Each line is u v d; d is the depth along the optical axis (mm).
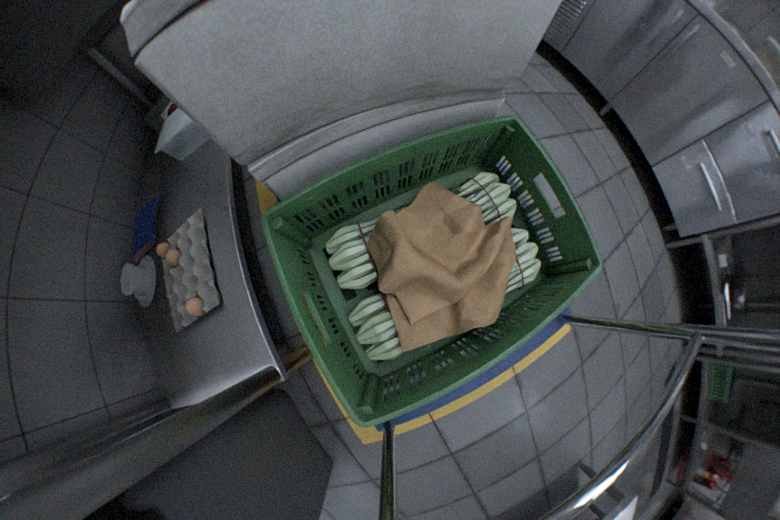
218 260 368
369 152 312
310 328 252
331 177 268
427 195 366
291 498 252
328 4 79
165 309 350
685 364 73
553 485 445
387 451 261
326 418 527
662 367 501
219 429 251
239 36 73
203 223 366
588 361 539
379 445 513
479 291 313
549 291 319
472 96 256
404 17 108
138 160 422
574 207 268
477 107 285
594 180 649
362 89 187
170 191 400
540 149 280
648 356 521
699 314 523
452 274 296
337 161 297
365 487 481
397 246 290
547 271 393
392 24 113
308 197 280
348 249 348
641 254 600
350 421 527
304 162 261
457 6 99
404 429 523
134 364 277
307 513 248
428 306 318
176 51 52
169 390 316
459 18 113
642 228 621
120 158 325
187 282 333
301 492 290
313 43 110
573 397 520
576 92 757
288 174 266
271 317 572
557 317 408
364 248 352
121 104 272
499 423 519
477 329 372
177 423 103
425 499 468
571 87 763
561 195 285
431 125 301
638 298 569
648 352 525
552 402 522
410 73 182
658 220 633
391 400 261
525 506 433
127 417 166
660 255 600
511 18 109
